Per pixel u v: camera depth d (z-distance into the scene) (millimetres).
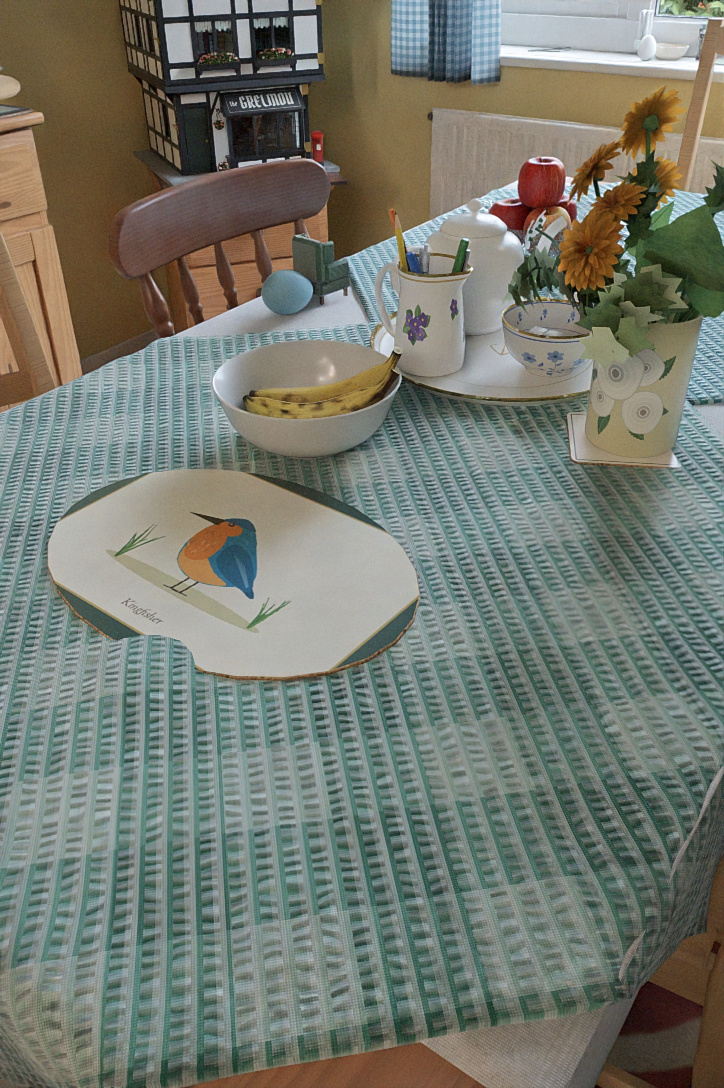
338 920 506
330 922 505
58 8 2406
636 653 687
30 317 1178
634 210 830
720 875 867
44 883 531
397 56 2580
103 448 958
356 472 910
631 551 794
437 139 2606
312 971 482
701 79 1932
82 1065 452
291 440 873
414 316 1048
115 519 840
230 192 1428
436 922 505
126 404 1042
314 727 628
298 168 1501
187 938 500
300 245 1270
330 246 1260
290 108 2439
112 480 904
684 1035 1205
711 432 964
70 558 791
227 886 526
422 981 477
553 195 1362
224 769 598
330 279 1283
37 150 2486
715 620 716
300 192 1523
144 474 906
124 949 495
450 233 1128
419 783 587
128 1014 465
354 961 486
